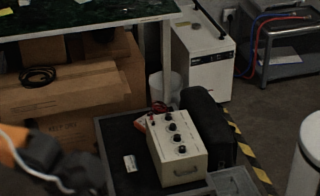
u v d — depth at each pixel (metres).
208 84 2.658
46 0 2.185
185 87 2.686
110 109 2.319
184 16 2.824
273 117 2.690
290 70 2.942
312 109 2.746
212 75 2.627
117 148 2.077
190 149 1.828
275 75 2.898
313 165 1.472
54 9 2.103
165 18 2.055
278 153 2.443
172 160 1.781
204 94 2.397
